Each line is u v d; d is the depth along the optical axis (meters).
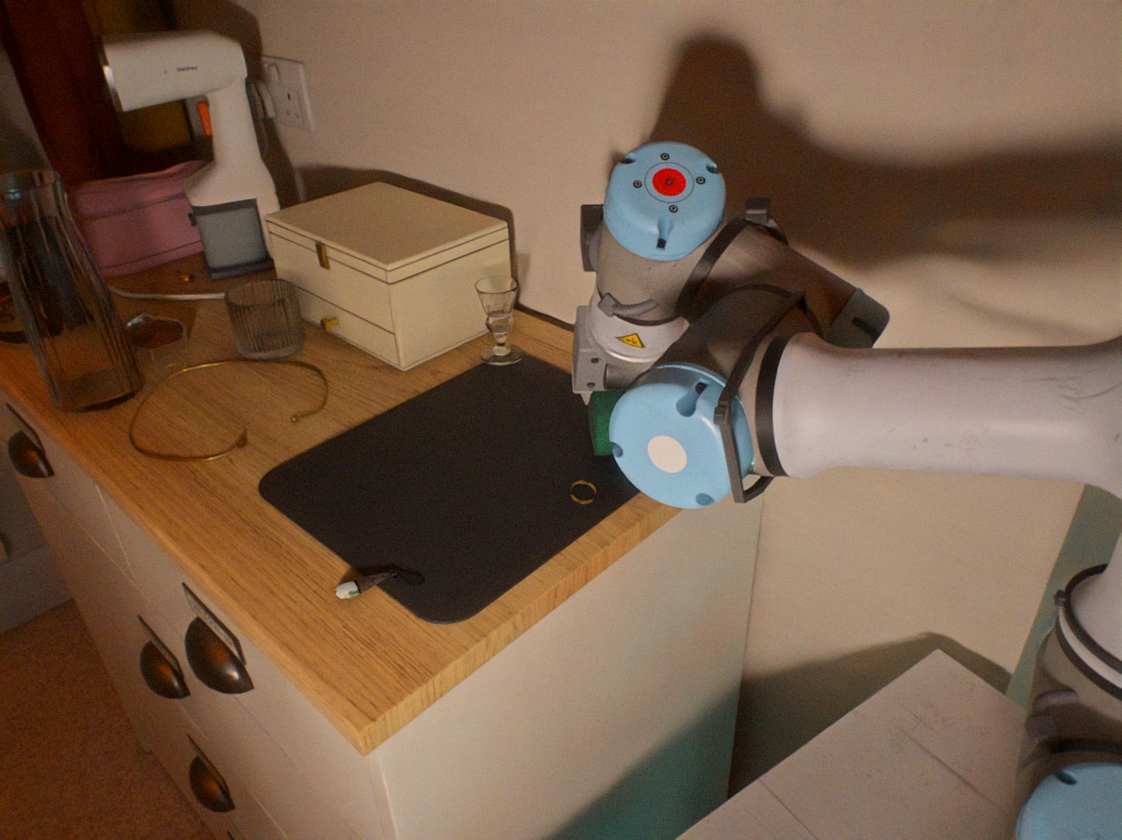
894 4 0.561
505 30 0.812
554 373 0.810
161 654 0.907
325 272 0.854
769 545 0.847
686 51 0.684
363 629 0.544
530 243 0.913
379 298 0.800
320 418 0.761
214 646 0.670
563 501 0.644
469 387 0.794
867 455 0.334
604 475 0.670
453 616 0.548
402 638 0.536
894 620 0.775
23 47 1.297
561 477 0.670
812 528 0.798
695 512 0.699
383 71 0.970
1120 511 0.880
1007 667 0.711
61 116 1.347
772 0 0.617
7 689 1.603
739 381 0.340
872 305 0.435
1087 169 0.523
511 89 0.839
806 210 0.667
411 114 0.966
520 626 0.559
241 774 0.880
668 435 0.352
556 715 0.651
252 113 1.151
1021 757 0.440
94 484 0.790
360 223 0.865
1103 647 0.414
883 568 0.759
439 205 0.904
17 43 1.309
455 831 0.605
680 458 0.354
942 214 0.595
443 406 0.767
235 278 1.041
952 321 0.621
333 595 0.571
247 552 0.611
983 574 0.690
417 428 0.738
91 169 1.399
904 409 0.318
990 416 0.301
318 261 0.855
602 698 0.698
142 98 0.906
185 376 0.836
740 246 0.442
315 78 1.072
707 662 0.838
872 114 0.600
